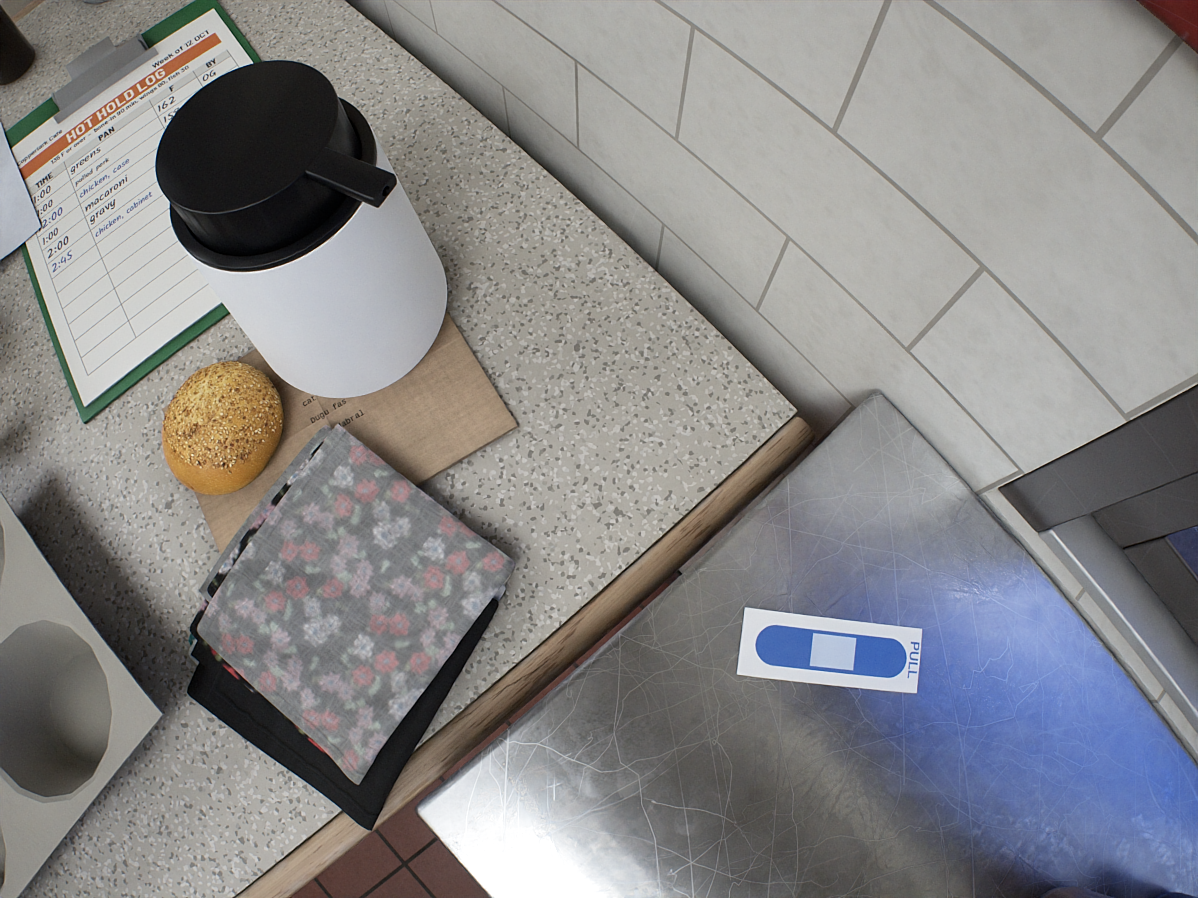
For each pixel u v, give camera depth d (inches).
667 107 13.00
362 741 13.04
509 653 14.39
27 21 20.41
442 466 15.28
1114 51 5.67
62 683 14.08
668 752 11.99
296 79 10.18
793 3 8.78
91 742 13.73
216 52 18.88
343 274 11.52
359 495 14.42
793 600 12.66
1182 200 6.12
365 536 14.29
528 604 14.65
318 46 18.98
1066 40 6.05
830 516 13.06
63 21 20.20
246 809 13.48
